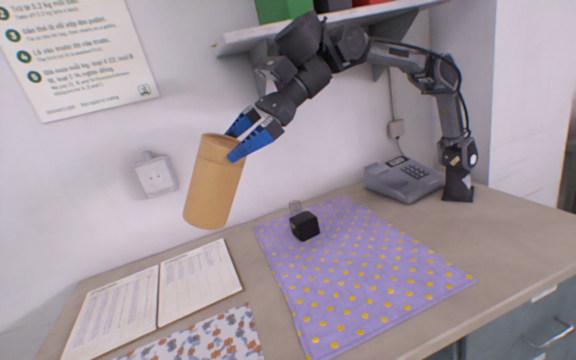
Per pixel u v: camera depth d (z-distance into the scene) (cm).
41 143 75.3
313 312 56.8
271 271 71.6
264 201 101.1
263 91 82.2
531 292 52.0
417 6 70.5
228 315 60.9
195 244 92.3
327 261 70.3
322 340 50.7
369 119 105.4
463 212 77.2
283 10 63.6
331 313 55.6
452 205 81.4
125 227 88.3
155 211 89.8
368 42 52.0
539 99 95.9
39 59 70.0
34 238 81.1
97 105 76.5
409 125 112.0
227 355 52.0
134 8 73.5
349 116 102.3
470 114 97.9
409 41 101.5
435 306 52.3
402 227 76.8
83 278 88.6
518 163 101.7
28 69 69.8
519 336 59.6
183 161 88.3
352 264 67.2
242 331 56.2
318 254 73.6
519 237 64.0
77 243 85.1
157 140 84.2
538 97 95.4
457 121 73.1
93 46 72.6
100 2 70.6
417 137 114.9
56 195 79.8
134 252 91.4
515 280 53.8
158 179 83.1
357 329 51.2
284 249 78.9
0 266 80.4
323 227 85.0
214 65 83.3
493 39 83.2
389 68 101.1
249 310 60.9
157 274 79.4
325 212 93.1
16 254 80.8
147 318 64.1
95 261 88.3
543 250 59.0
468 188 81.7
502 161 98.7
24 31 67.6
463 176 79.9
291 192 103.5
